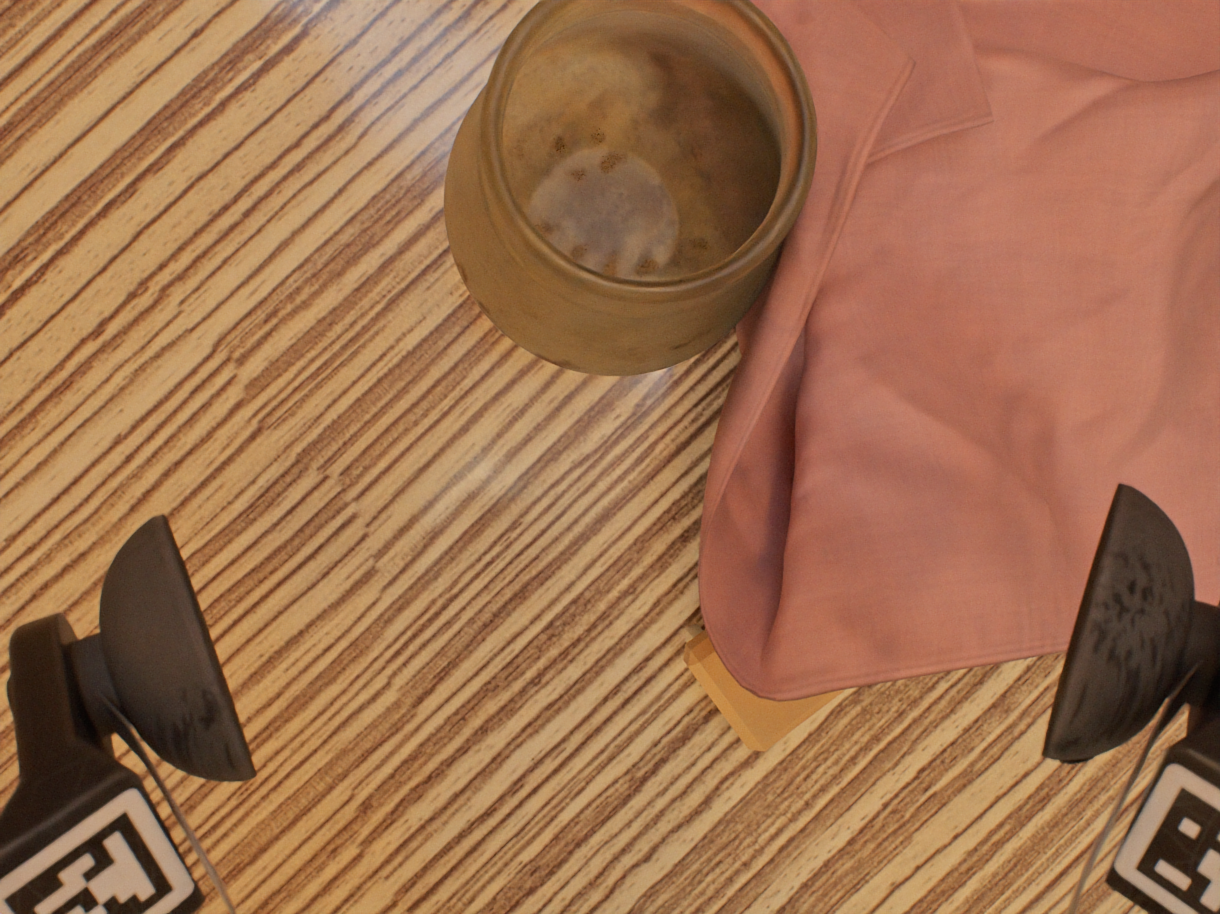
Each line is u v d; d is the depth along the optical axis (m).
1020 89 0.274
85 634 0.280
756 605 0.260
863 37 0.222
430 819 0.291
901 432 0.259
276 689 0.285
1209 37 0.296
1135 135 0.267
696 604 0.295
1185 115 0.263
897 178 0.281
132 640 0.130
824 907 0.303
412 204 0.283
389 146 0.282
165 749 0.134
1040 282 0.291
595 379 0.290
